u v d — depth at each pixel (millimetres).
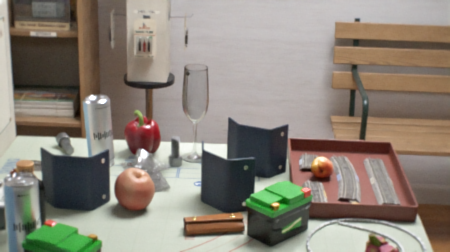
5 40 1832
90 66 3236
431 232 3362
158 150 1891
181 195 1671
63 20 3098
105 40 3411
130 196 1564
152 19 3009
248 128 1738
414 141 3104
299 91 3460
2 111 1831
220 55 3416
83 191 1580
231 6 3339
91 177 1570
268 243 1479
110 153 1777
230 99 3485
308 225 1563
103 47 3423
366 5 3316
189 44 3404
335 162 1822
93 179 1575
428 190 3590
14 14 3143
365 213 1584
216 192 1605
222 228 1515
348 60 3308
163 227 1539
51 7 3084
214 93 3478
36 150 1871
